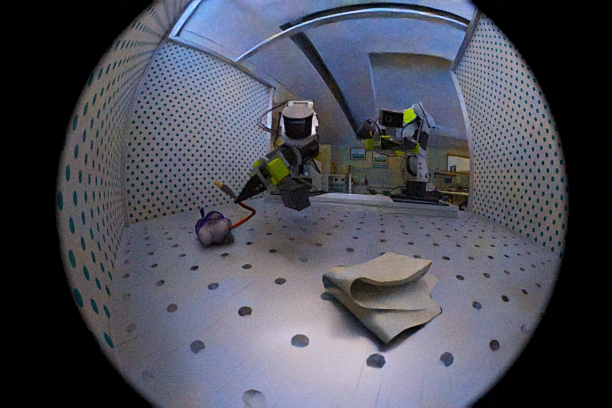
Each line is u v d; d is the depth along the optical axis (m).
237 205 0.585
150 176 0.280
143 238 0.165
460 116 1.539
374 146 0.341
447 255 0.149
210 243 0.194
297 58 0.951
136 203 0.237
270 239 0.244
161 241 0.176
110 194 0.088
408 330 0.064
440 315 0.065
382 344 0.059
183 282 0.102
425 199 0.393
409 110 0.379
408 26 0.337
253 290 0.117
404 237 0.238
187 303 0.078
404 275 0.096
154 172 0.293
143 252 0.123
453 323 0.051
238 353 0.051
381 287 0.101
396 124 0.325
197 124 0.414
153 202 0.300
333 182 3.512
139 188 0.245
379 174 4.236
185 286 0.098
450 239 0.198
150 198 0.288
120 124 0.092
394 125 0.328
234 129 0.593
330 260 0.179
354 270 0.099
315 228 0.307
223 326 0.069
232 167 0.622
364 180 4.473
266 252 0.197
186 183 0.421
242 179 0.688
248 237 0.248
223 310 0.085
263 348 0.059
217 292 0.104
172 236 0.207
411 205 0.408
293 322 0.085
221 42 0.534
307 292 0.120
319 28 0.565
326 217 0.400
